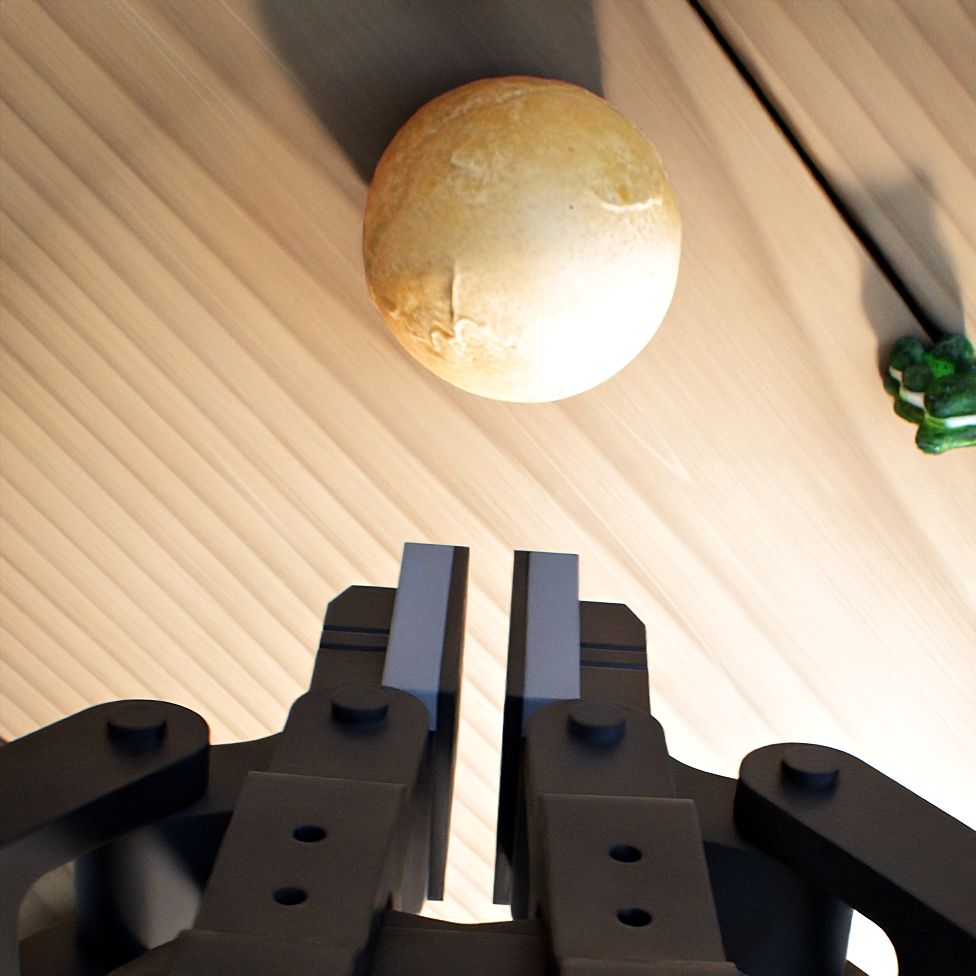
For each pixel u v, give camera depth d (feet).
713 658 1.573
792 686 1.599
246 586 1.474
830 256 1.409
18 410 1.374
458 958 0.575
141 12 1.250
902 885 0.617
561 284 1.212
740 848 0.660
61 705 1.502
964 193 1.400
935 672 1.614
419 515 1.466
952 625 1.592
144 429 1.396
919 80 1.352
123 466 1.408
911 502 1.526
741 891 0.666
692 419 1.460
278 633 1.499
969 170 1.392
